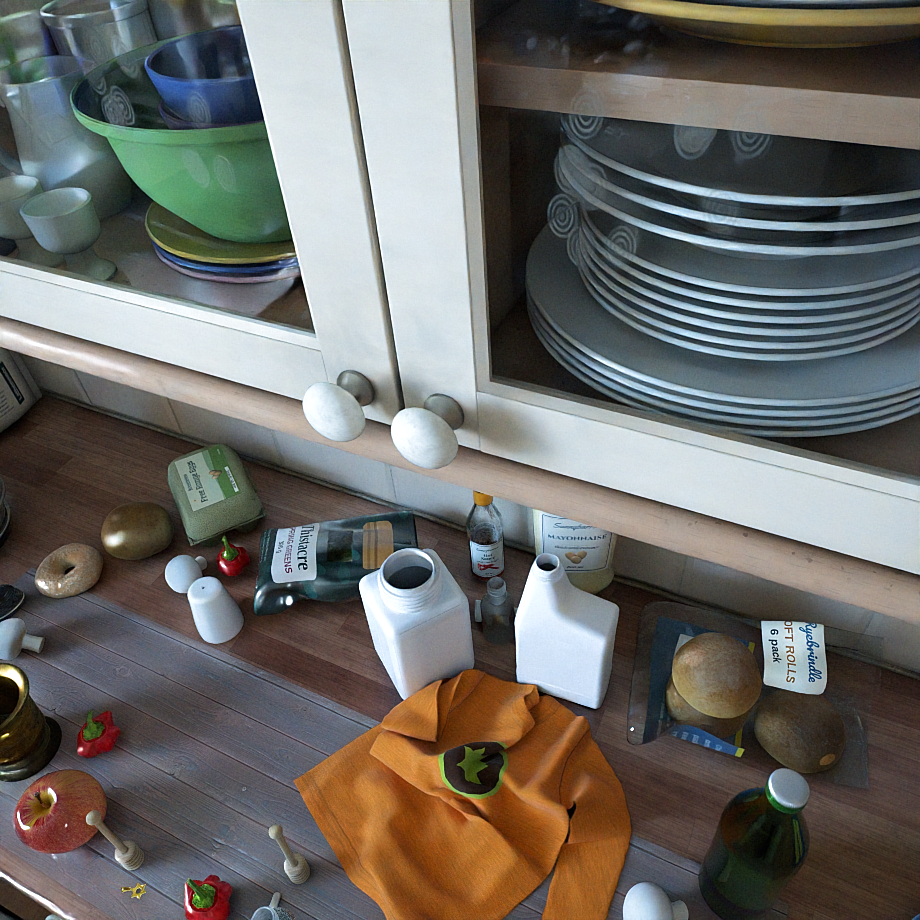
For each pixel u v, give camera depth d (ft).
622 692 2.812
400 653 2.581
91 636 3.138
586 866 2.381
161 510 3.378
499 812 2.509
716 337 1.291
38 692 2.964
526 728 2.659
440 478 1.503
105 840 2.540
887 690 2.752
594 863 2.386
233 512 3.348
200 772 2.689
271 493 3.682
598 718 2.745
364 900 2.358
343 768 2.644
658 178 1.131
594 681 2.623
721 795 2.523
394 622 2.547
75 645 3.111
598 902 2.306
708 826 2.455
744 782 2.548
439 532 3.433
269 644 3.061
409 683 2.721
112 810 2.611
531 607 2.491
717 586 2.941
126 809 2.611
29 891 2.446
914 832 2.403
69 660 3.061
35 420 4.214
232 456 3.565
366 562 3.041
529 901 2.327
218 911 2.277
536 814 2.495
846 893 2.292
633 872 2.367
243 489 3.388
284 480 3.741
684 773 2.583
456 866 2.401
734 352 1.296
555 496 1.395
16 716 2.528
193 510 3.310
